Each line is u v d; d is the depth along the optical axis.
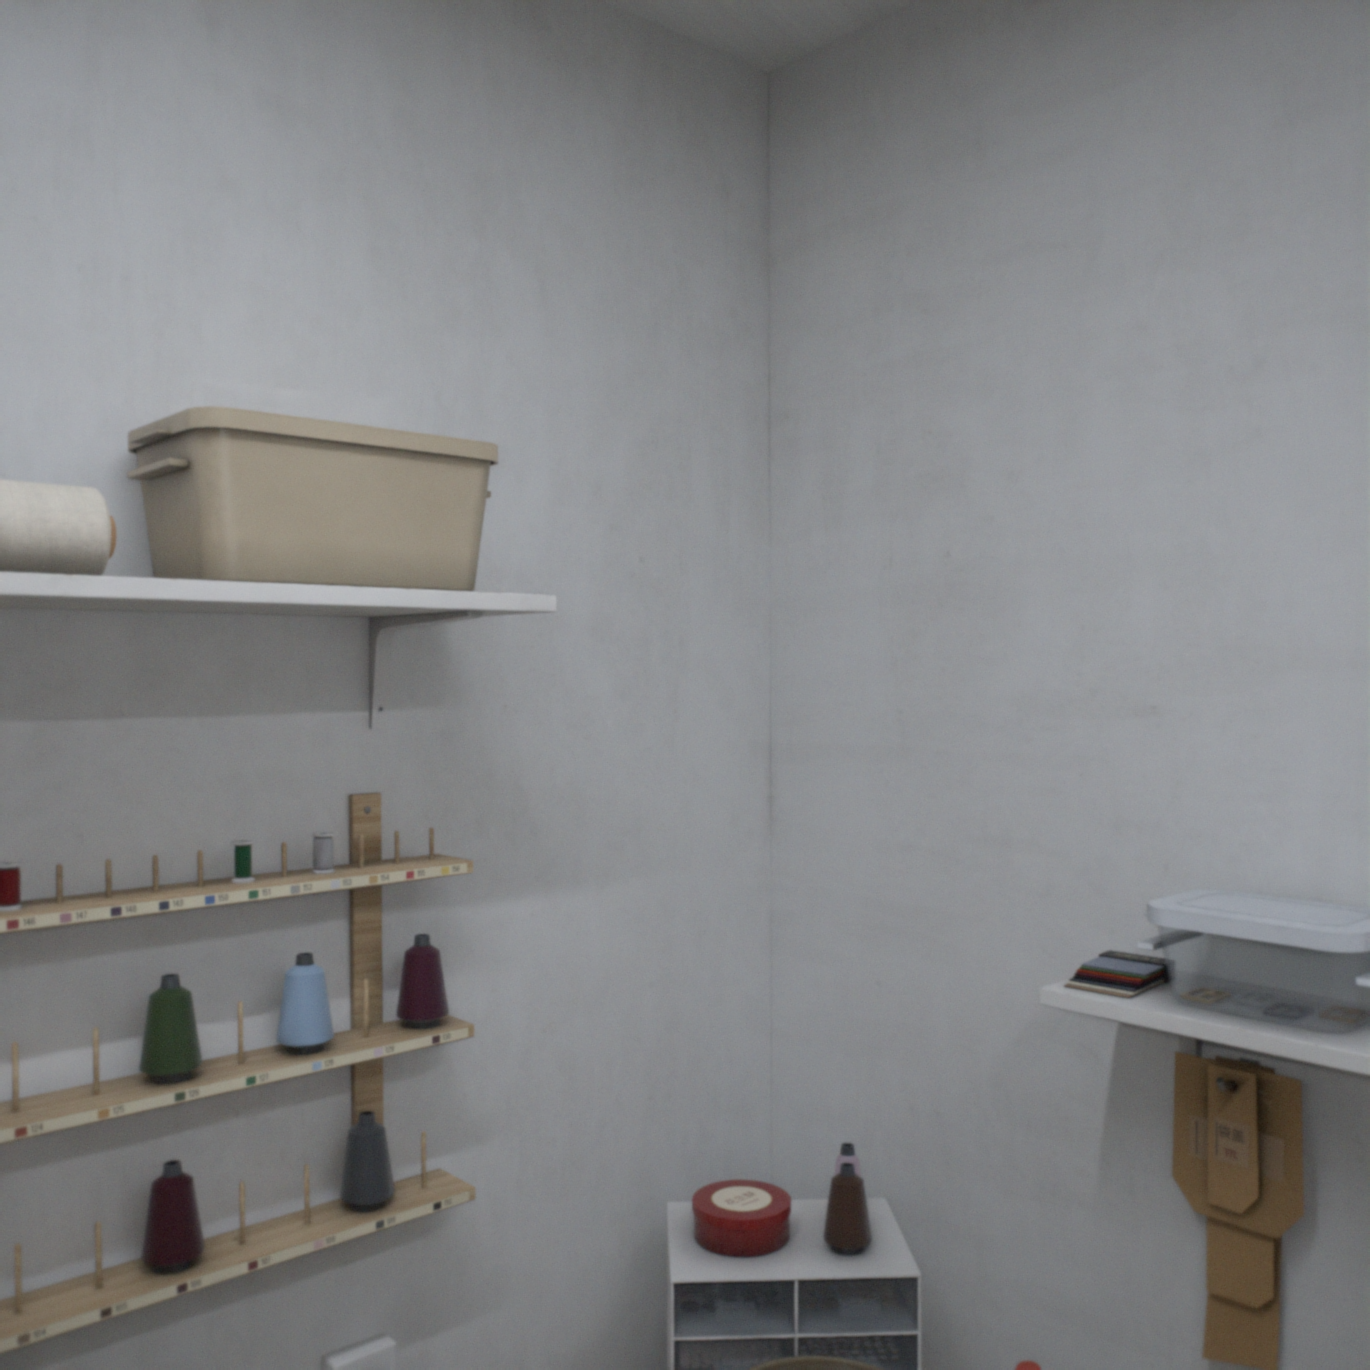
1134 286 1.632
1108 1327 1.674
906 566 1.904
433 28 1.684
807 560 2.049
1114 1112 1.665
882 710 1.940
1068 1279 1.716
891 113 1.915
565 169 1.828
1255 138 1.517
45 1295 1.343
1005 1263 1.789
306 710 1.571
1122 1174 1.657
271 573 1.308
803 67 2.044
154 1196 1.392
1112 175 1.653
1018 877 1.768
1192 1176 1.549
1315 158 1.467
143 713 1.441
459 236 1.712
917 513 1.888
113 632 1.419
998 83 1.777
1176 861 1.599
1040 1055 1.745
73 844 1.392
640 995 1.931
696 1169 2.009
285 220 1.549
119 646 1.423
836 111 1.994
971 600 1.820
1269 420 1.509
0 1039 1.345
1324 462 1.464
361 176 1.616
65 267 1.383
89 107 1.398
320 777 1.584
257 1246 1.457
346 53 1.601
